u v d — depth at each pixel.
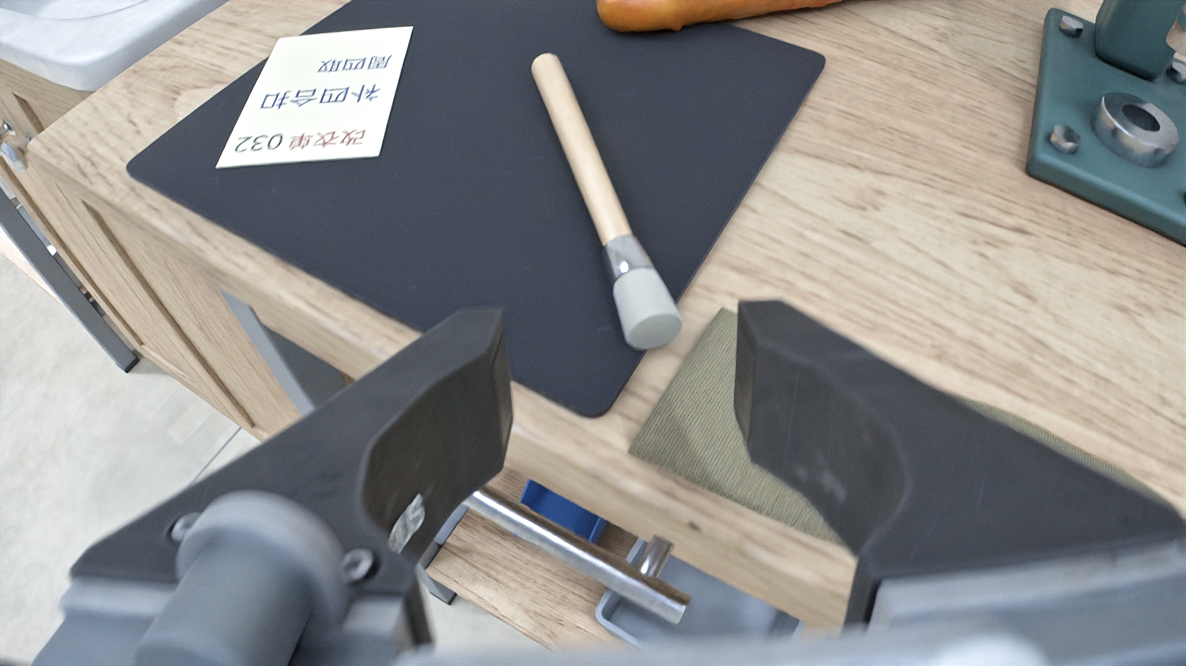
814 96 0.300
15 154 0.529
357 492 0.082
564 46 0.315
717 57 0.310
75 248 0.840
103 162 0.279
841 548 0.179
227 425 1.151
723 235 0.248
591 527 0.863
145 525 0.075
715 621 0.791
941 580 0.065
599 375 0.208
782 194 0.261
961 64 0.322
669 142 0.273
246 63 0.322
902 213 0.256
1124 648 0.055
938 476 0.079
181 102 0.304
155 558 0.070
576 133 0.255
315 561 0.060
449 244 0.240
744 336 0.129
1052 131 0.265
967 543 0.068
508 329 0.218
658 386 0.210
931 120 0.292
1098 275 0.238
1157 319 0.225
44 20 0.394
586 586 0.822
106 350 1.151
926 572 0.065
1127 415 0.201
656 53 0.312
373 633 0.063
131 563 0.069
